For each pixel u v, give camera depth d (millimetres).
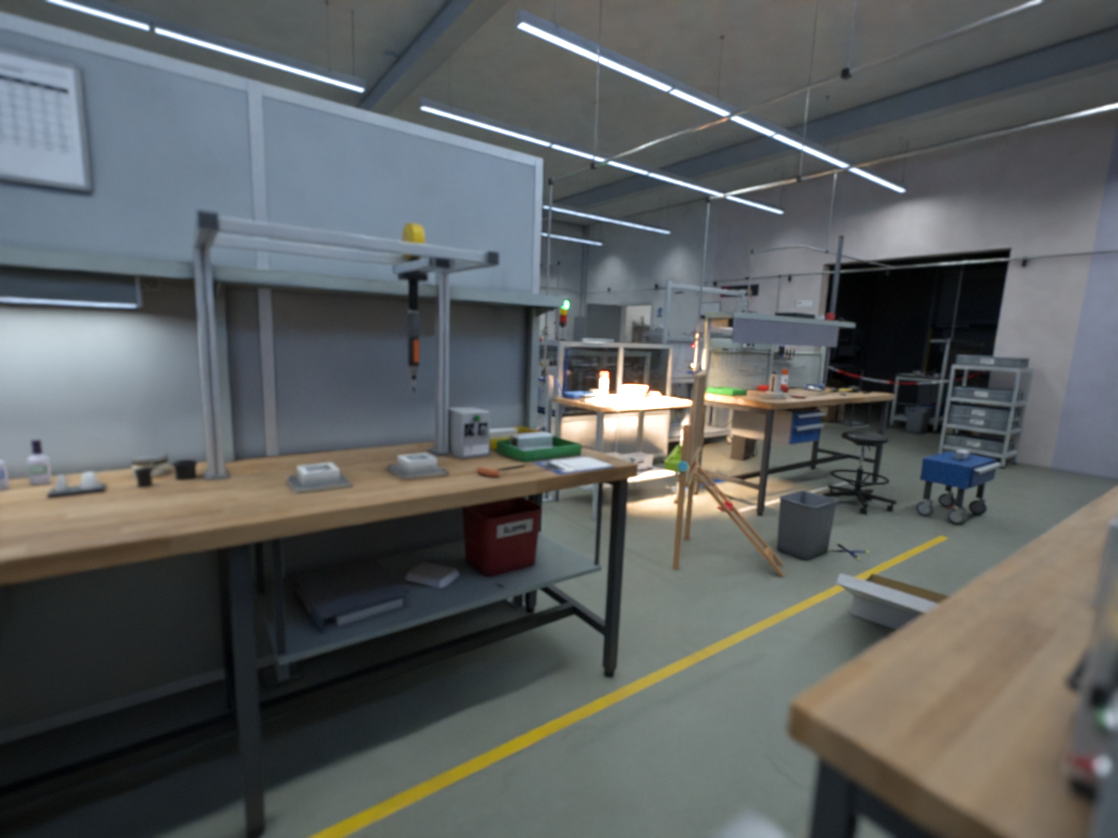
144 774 1582
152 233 1599
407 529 2224
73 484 1468
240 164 1699
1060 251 6073
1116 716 469
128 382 1619
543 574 2060
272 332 1821
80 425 1570
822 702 689
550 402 4242
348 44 5060
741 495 4706
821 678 2161
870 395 4910
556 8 4379
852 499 4714
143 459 1547
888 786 597
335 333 1942
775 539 3678
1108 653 532
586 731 1822
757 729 1862
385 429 2105
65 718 1653
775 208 8270
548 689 2030
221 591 1781
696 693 2040
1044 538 1335
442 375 1945
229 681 1707
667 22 4514
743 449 6071
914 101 5509
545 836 1434
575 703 1959
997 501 4827
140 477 1459
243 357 1785
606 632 2096
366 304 1990
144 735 1730
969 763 597
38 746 1669
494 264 1604
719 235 9790
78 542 1091
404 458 1700
